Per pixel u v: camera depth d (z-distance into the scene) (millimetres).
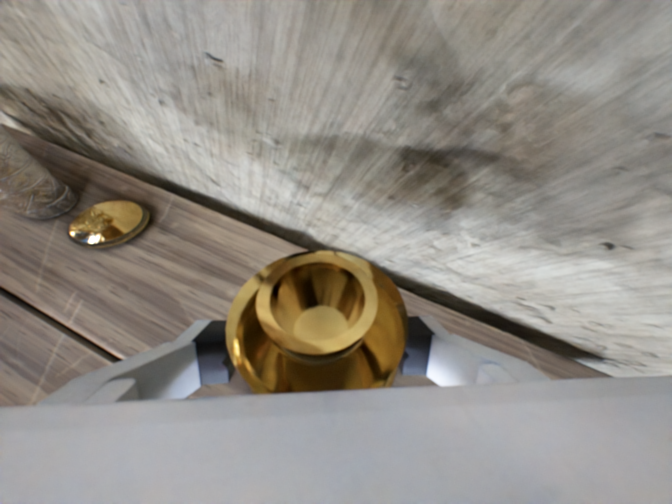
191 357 71
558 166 106
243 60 129
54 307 203
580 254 140
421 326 84
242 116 163
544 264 158
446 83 99
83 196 273
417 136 123
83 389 50
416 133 122
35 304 204
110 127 258
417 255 212
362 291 63
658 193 99
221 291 220
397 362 72
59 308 203
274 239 256
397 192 160
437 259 204
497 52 85
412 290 277
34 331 192
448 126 112
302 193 208
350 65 110
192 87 160
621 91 80
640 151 90
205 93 159
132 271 226
